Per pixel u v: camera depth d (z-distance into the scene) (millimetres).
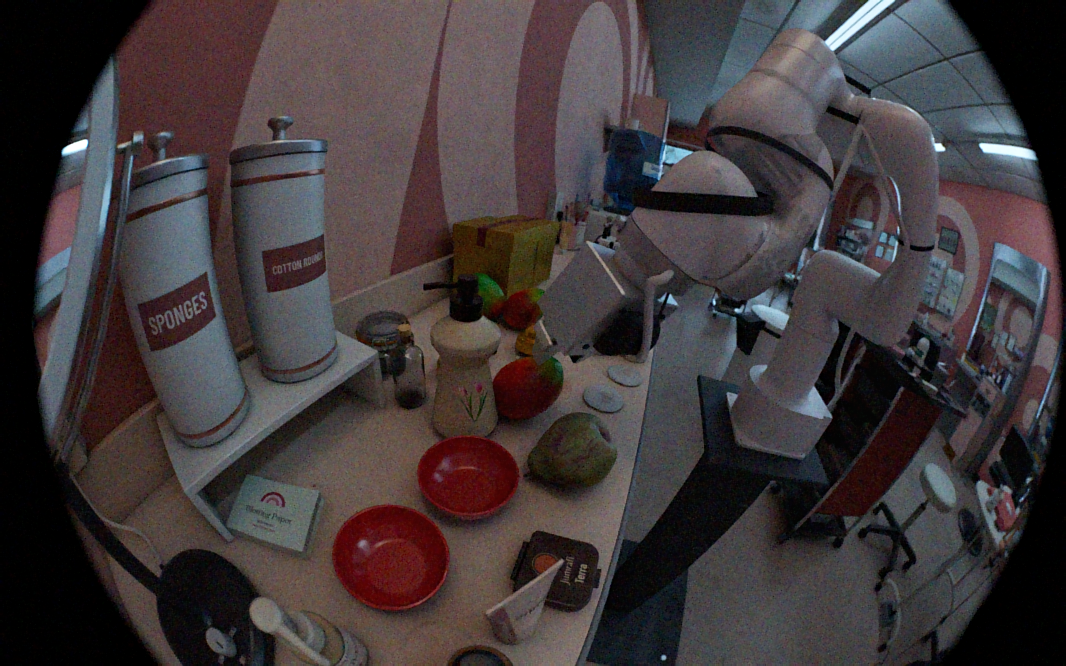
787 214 192
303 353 243
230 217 212
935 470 601
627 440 370
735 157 209
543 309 287
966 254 1397
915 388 517
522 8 515
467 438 300
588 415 302
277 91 198
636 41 1686
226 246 218
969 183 1057
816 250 4178
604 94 1353
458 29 398
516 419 364
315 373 260
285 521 176
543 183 1012
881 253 3580
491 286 557
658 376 2051
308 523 185
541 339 286
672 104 4258
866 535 819
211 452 145
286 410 214
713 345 2611
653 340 272
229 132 168
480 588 193
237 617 77
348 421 318
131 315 80
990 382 760
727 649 568
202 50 78
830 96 159
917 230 147
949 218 1680
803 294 332
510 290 618
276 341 221
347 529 186
